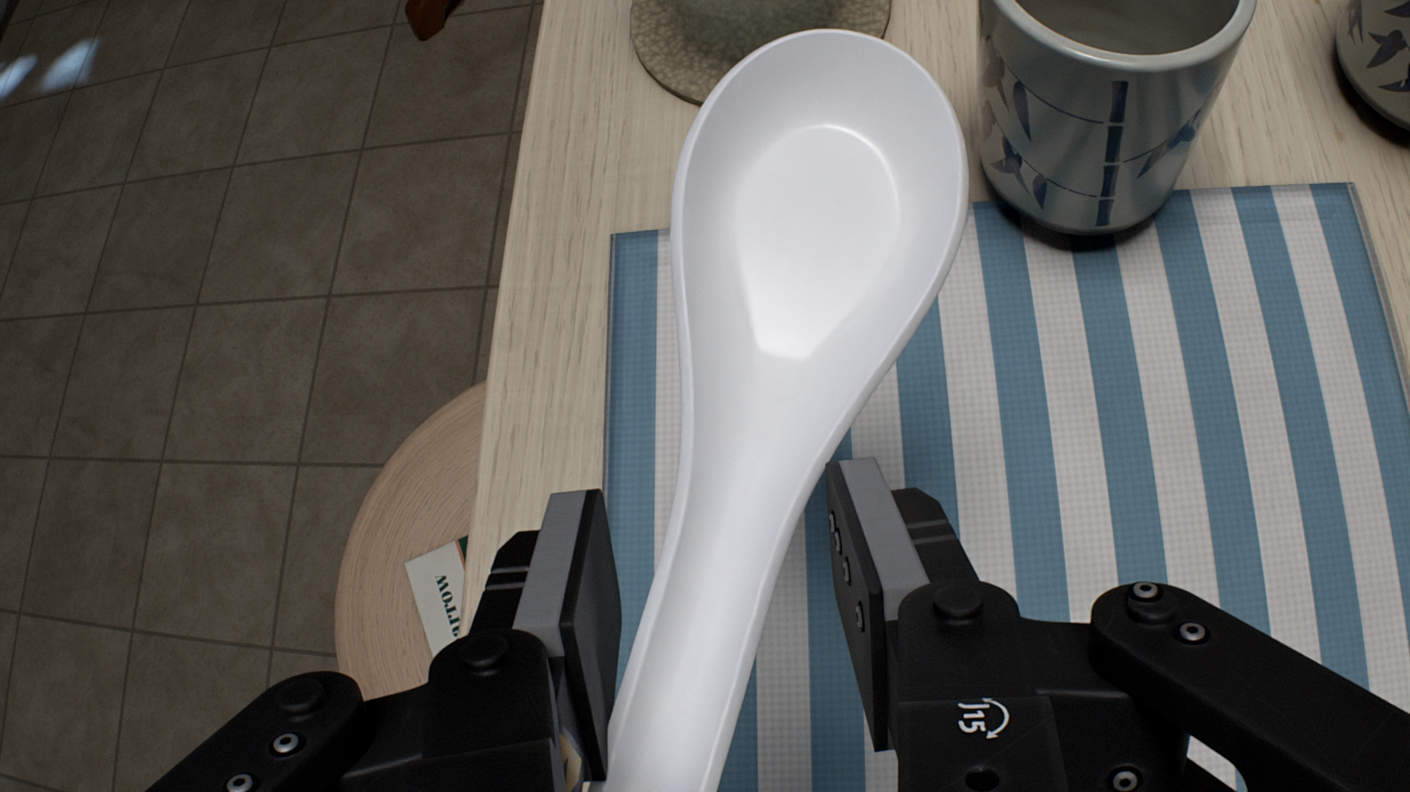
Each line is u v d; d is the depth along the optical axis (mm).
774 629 280
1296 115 308
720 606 131
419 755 90
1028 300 301
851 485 126
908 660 88
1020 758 66
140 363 1289
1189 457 274
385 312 1234
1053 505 277
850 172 163
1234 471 270
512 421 321
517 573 123
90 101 1527
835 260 159
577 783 100
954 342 301
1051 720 70
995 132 276
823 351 155
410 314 1225
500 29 1375
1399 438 262
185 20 1546
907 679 85
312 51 1441
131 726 1093
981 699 75
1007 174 286
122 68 1539
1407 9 248
